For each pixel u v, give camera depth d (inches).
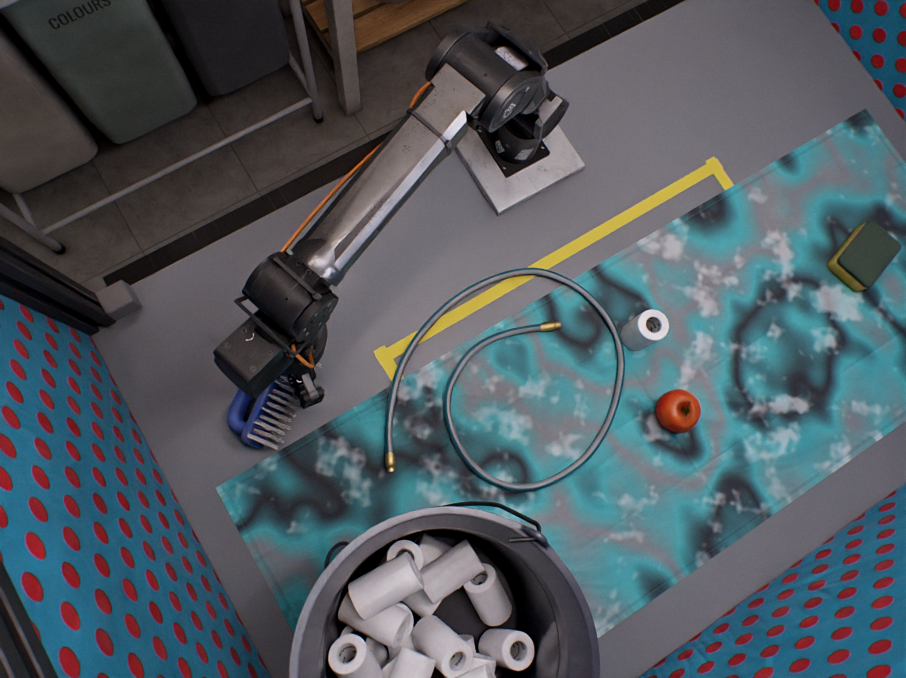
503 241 40.21
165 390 36.85
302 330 25.00
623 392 38.93
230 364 25.87
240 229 39.01
